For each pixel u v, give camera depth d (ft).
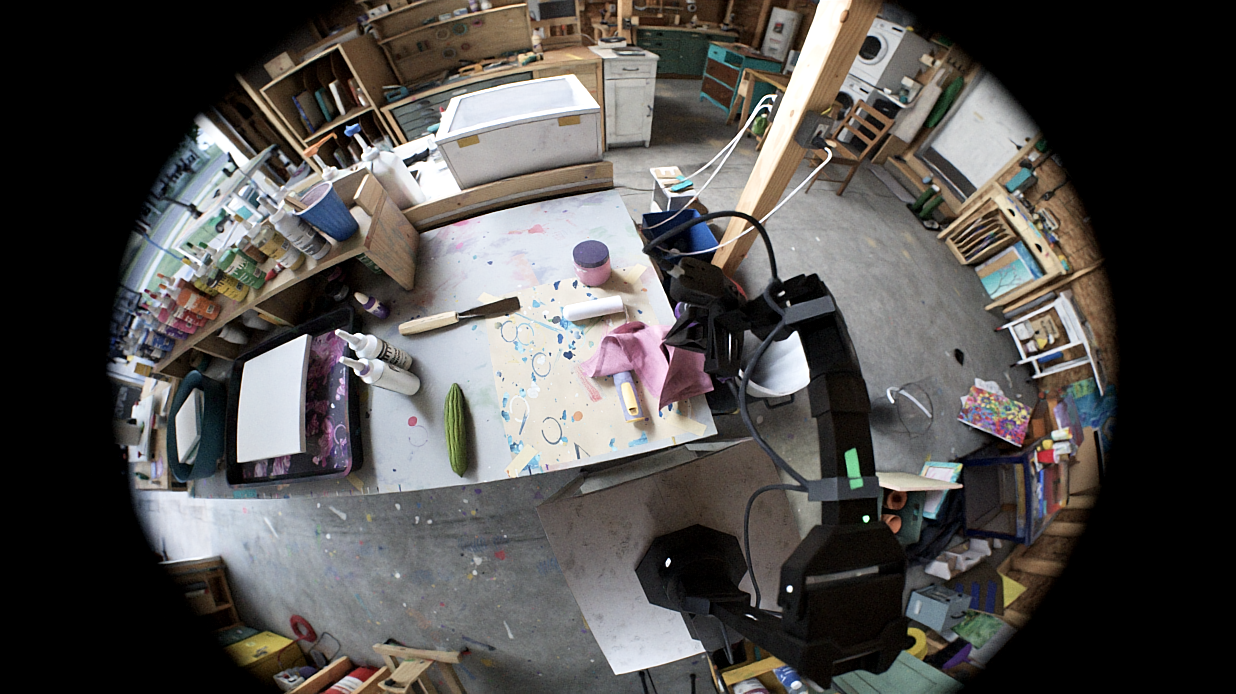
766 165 2.236
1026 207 3.015
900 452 4.140
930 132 5.058
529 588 3.604
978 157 4.101
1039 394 4.238
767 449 0.711
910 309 5.151
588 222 2.182
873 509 0.515
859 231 5.912
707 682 2.912
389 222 1.709
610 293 1.955
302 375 1.526
